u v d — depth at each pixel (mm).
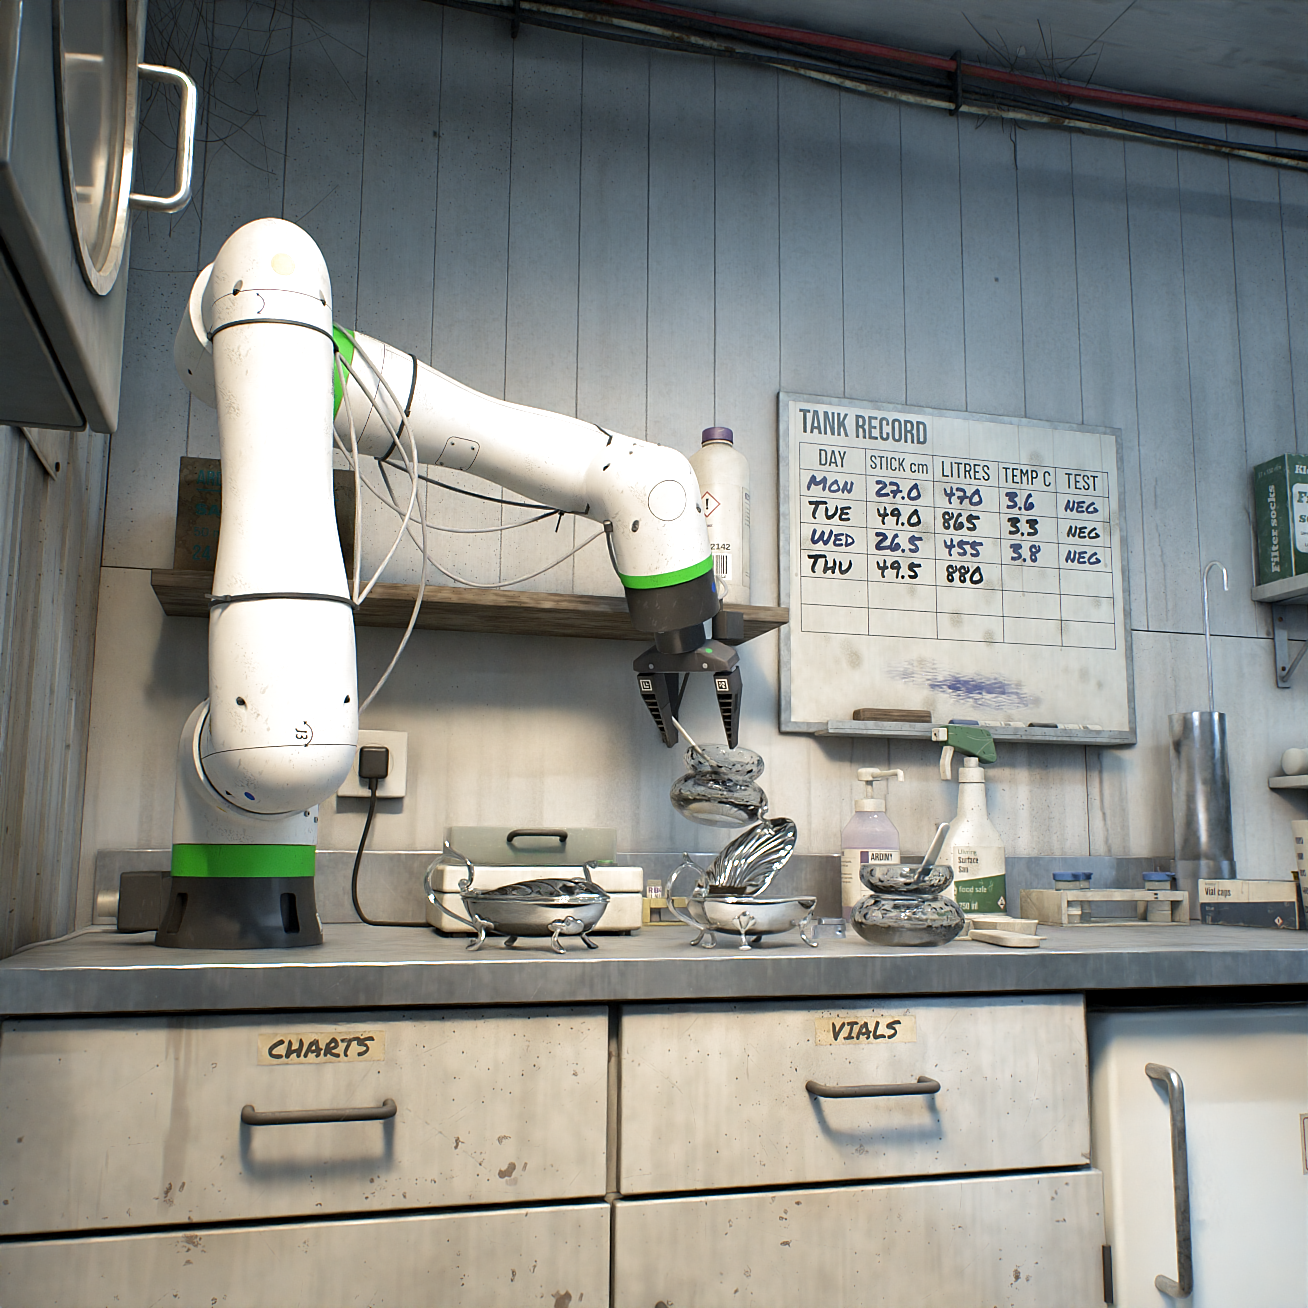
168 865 1572
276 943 1202
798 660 1835
